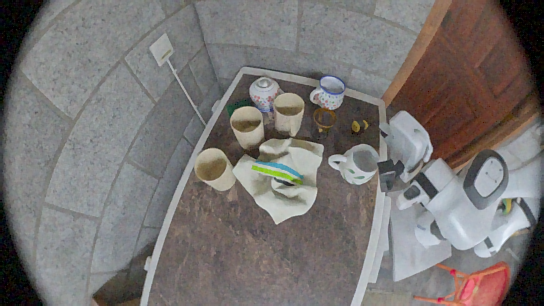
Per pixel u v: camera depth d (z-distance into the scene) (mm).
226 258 386
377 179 457
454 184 191
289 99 484
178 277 358
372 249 379
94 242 334
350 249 384
